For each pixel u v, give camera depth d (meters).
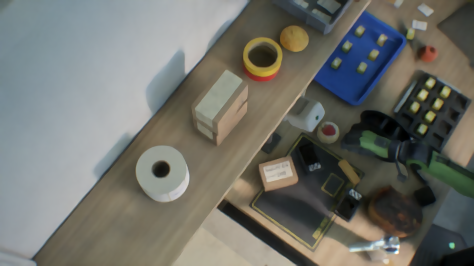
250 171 1.805
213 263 1.477
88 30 0.837
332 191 1.777
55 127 0.924
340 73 1.942
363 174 1.799
